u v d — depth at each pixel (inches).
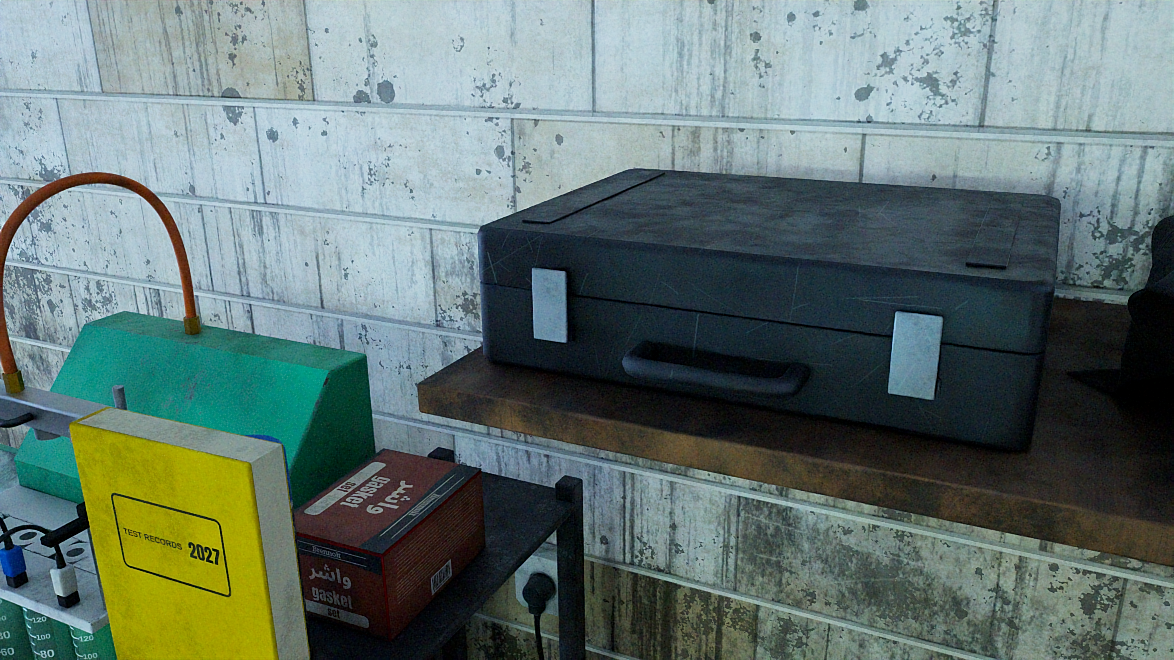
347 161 48.15
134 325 45.29
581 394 26.99
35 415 35.56
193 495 25.69
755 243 25.70
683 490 45.04
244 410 39.95
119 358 43.84
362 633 33.41
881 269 23.22
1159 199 32.84
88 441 26.88
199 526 25.98
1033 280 21.98
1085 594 38.03
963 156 35.22
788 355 24.83
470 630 54.26
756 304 24.80
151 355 43.22
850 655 43.66
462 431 50.08
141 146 54.47
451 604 35.00
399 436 52.22
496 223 28.49
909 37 34.84
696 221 28.38
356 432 41.28
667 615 47.67
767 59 37.35
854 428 24.60
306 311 52.54
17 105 58.24
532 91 42.33
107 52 53.44
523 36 41.73
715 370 24.31
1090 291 34.67
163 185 54.62
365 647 32.72
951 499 21.78
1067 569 38.05
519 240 27.47
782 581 44.11
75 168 57.58
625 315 26.65
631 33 39.50
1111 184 33.35
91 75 54.57
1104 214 33.73
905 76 35.29
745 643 46.06
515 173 43.98
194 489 25.59
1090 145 33.28
